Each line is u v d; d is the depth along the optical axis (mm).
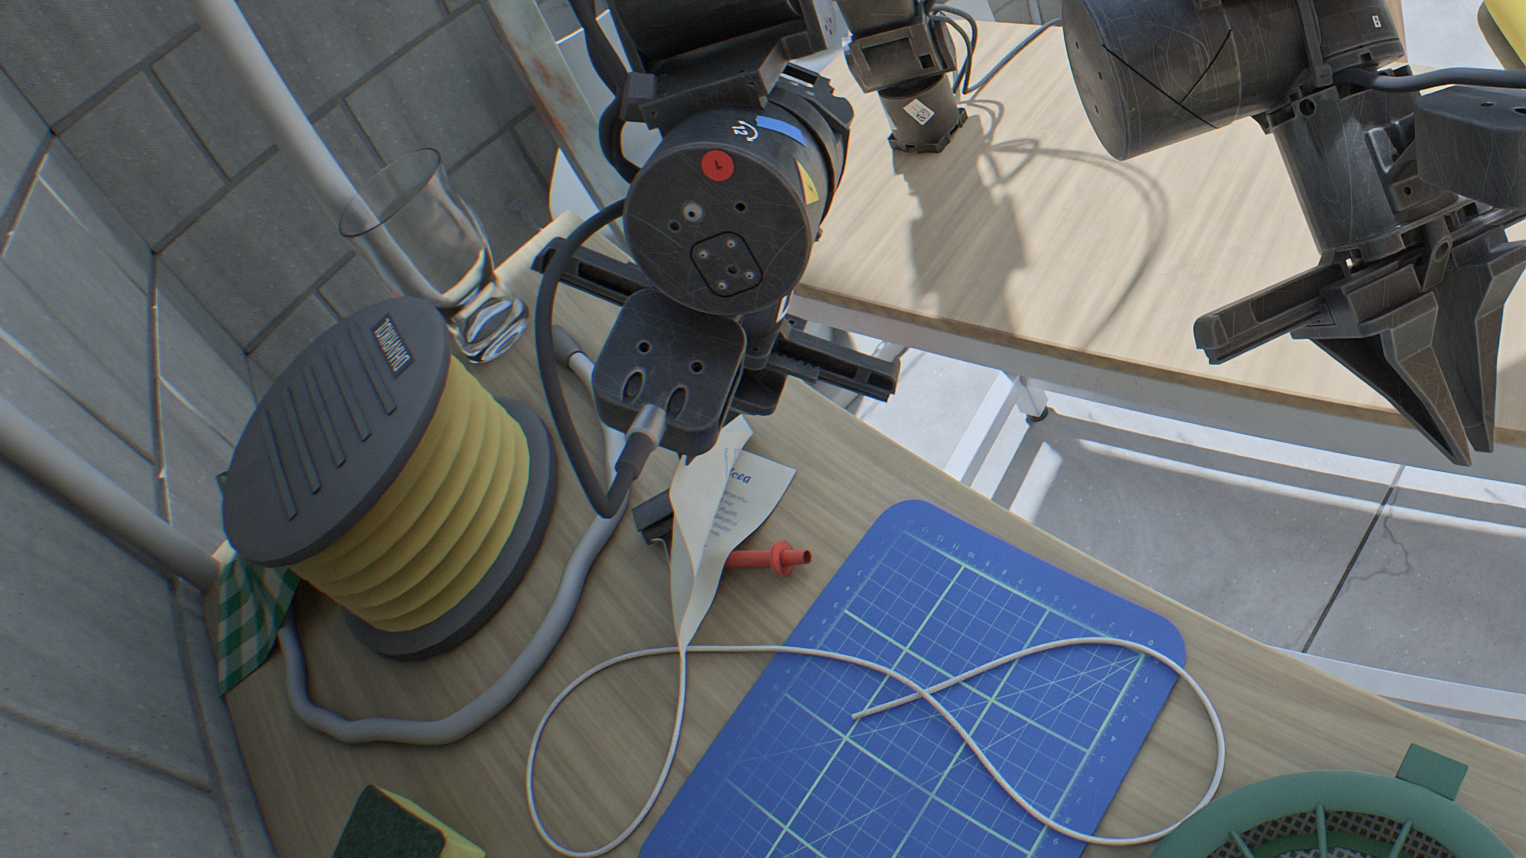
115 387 304
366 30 733
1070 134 704
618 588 348
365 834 198
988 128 713
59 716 120
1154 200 643
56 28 343
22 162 287
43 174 315
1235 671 347
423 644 290
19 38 306
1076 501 1249
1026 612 360
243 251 619
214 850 157
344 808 222
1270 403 533
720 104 241
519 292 500
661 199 218
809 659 334
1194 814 274
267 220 648
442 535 305
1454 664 1069
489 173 971
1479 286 318
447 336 330
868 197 648
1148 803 303
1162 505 1248
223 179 580
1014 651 346
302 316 715
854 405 1364
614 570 356
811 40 277
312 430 267
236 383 552
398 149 821
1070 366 559
